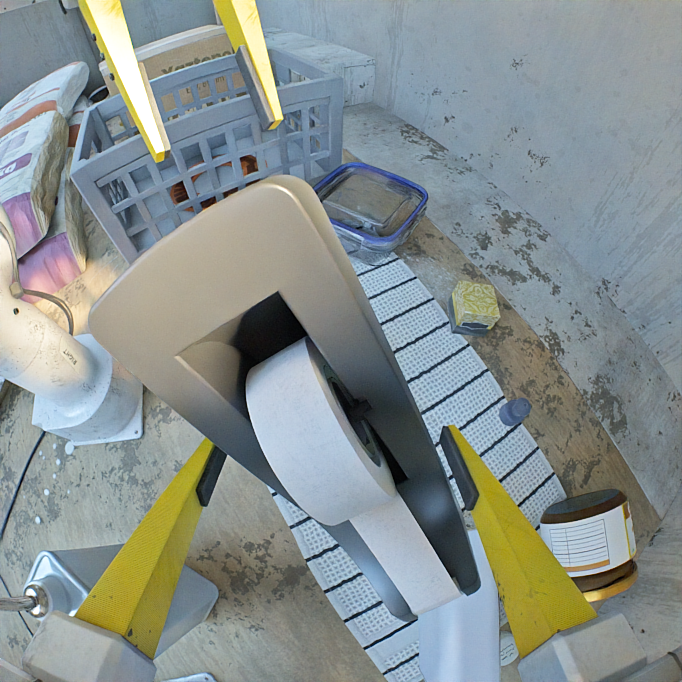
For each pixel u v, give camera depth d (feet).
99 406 0.983
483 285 1.344
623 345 1.424
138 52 1.720
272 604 0.915
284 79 1.703
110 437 1.139
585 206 1.464
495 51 1.308
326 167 1.720
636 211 1.189
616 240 1.381
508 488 1.110
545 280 1.598
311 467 0.231
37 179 1.174
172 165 1.980
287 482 0.233
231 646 0.820
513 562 0.171
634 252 1.306
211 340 0.277
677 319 1.195
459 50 1.495
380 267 1.571
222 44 1.816
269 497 1.105
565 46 0.975
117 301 0.173
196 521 0.228
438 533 0.358
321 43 2.389
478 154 1.961
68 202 1.532
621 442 1.180
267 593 0.935
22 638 0.663
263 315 0.297
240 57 0.250
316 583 0.962
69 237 1.409
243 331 0.307
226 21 0.239
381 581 0.350
